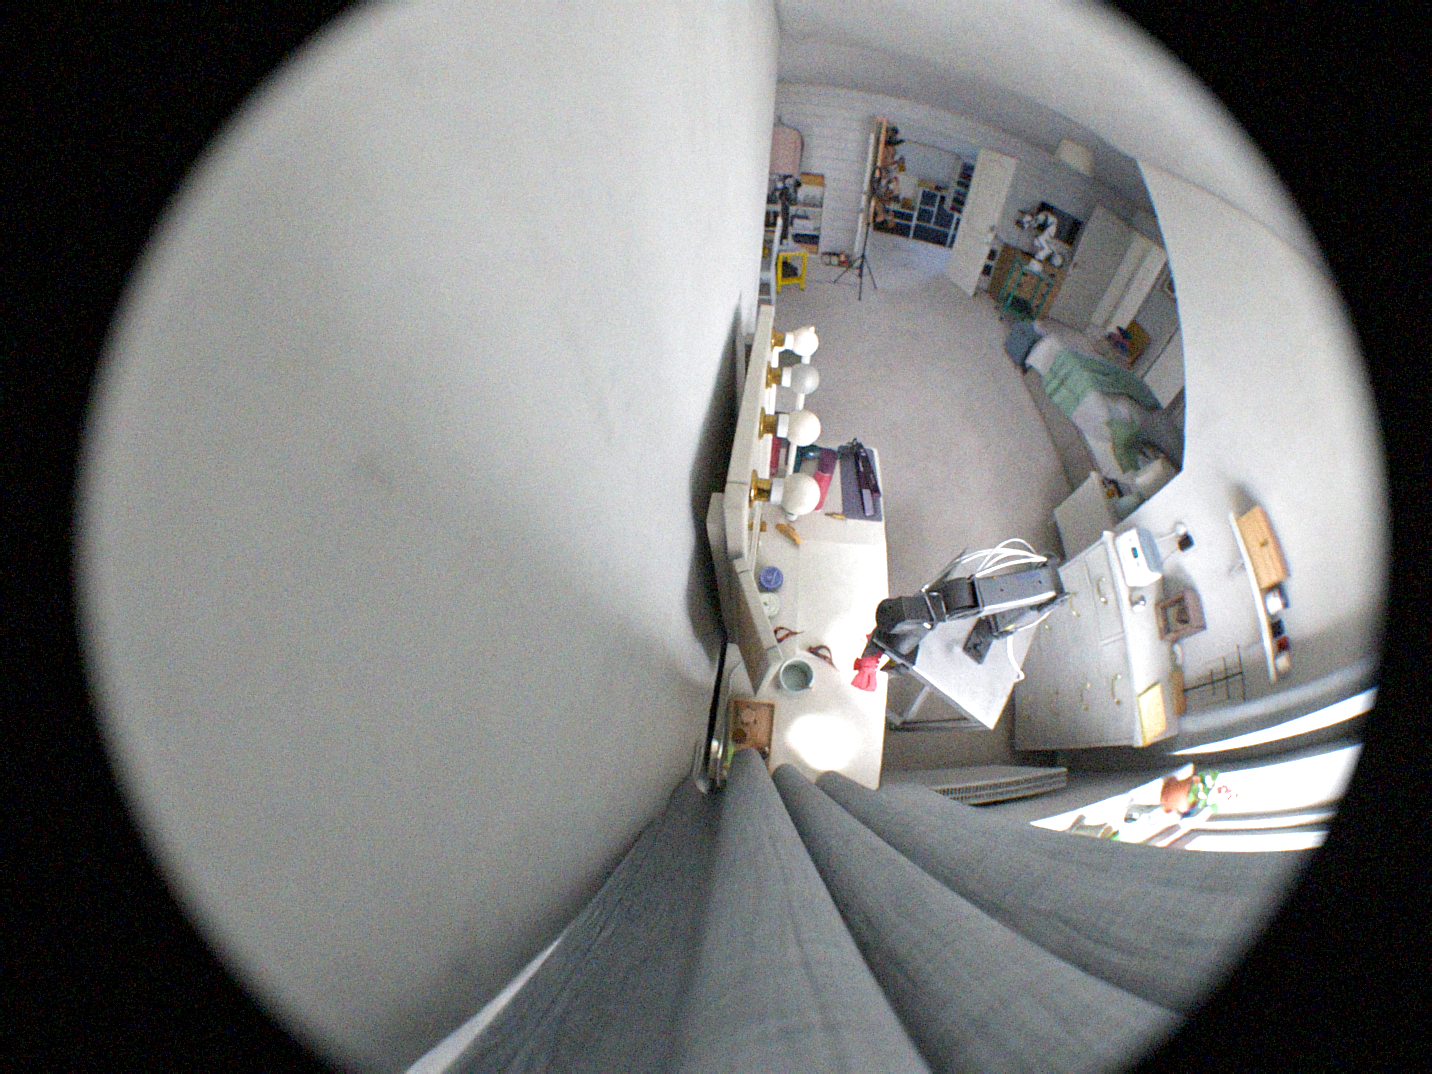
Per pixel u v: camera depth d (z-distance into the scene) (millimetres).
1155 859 59
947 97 1192
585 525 166
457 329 69
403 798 57
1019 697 1341
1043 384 2229
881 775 1150
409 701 66
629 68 74
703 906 156
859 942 96
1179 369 2001
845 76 1335
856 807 361
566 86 54
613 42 54
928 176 3551
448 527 81
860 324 2908
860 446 1173
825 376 2525
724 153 269
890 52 638
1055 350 2016
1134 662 712
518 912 92
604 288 138
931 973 53
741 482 353
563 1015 61
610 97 77
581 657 172
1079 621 1047
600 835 193
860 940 97
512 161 58
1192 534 689
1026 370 2715
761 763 467
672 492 316
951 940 62
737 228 427
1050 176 1822
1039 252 2304
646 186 141
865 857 156
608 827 208
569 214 95
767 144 630
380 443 55
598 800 193
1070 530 1635
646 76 88
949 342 2836
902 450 2186
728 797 315
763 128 514
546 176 74
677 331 257
